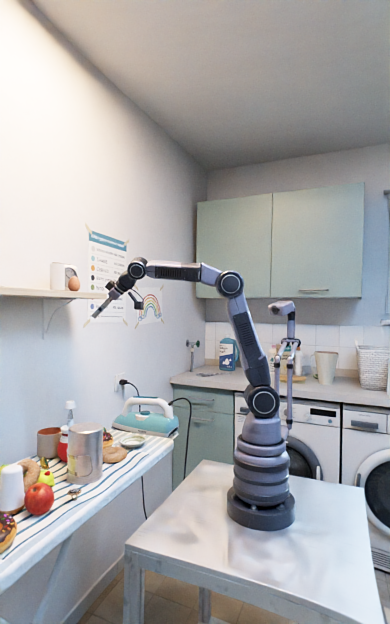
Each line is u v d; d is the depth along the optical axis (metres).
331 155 2.610
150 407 2.224
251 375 1.103
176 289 2.512
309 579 0.868
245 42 1.553
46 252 1.466
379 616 0.795
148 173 2.155
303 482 1.343
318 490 1.285
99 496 0.974
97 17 1.445
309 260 2.359
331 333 2.618
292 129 2.289
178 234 2.525
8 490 0.877
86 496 0.968
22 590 1.407
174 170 2.454
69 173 1.575
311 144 2.495
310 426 2.132
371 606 0.813
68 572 1.619
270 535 1.027
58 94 1.511
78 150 1.622
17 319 1.348
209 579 0.900
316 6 1.400
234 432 2.340
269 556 0.941
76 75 1.604
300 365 2.491
